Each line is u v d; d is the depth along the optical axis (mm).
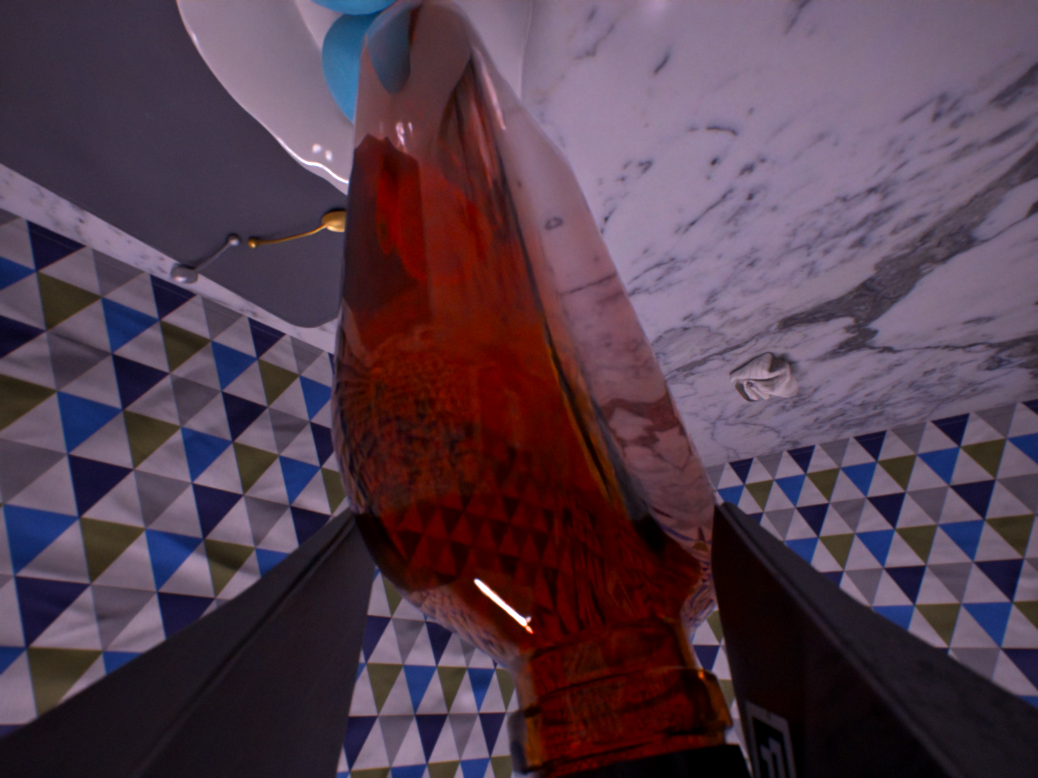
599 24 286
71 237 454
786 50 293
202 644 55
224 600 463
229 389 516
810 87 311
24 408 403
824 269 448
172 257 469
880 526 691
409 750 544
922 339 532
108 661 397
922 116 323
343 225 420
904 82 306
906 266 440
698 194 384
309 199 402
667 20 282
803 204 388
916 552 656
